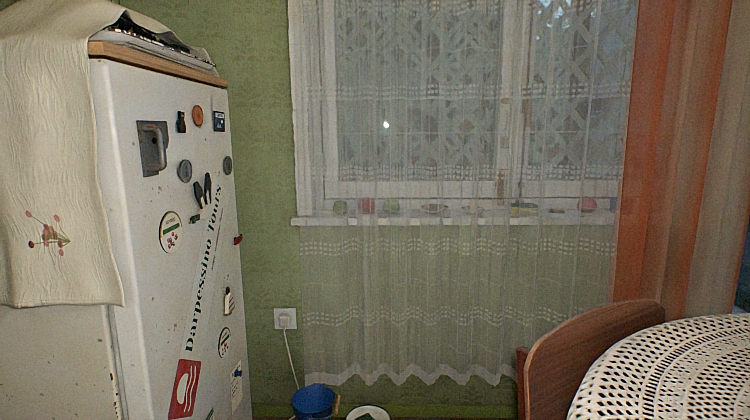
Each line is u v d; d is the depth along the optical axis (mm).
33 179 677
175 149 878
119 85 693
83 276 718
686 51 1244
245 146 1416
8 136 667
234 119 1399
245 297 1528
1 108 660
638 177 1331
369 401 1607
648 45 1262
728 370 618
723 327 739
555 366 671
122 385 780
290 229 1473
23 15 711
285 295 1524
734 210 1374
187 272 929
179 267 892
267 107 1389
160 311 816
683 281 1379
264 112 1393
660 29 1238
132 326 750
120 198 703
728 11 1208
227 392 1163
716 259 1357
